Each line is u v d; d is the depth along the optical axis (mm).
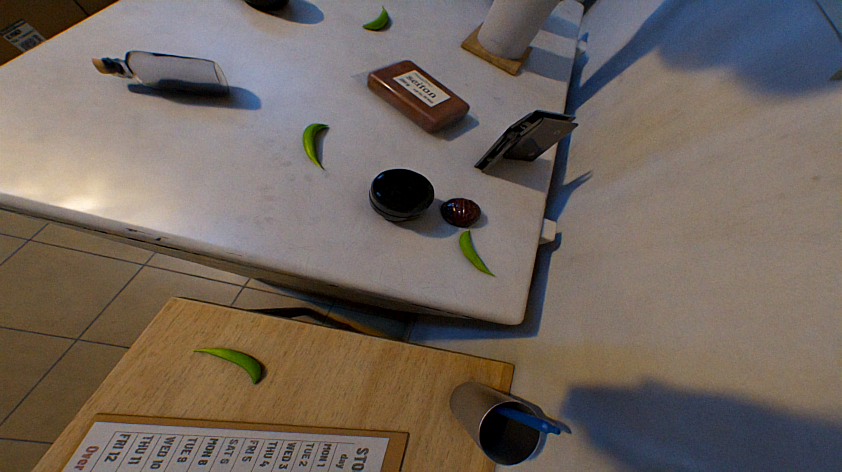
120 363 266
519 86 462
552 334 347
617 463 218
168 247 290
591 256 346
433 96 353
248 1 344
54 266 838
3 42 774
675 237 258
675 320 226
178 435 257
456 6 489
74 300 824
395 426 316
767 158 218
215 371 285
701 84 310
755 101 247
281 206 276
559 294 368
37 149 232
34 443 708
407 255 298
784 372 161
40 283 815
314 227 279
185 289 915
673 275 244
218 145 278
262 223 265
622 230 319
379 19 398
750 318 185
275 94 318
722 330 196
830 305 157
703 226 239
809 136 200
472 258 309
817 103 205
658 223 281
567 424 273
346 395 312
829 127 192
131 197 240
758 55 264
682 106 321
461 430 335
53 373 760
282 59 338
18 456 693
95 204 231
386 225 303
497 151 356
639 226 300
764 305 182
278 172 287
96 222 229
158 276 905
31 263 825
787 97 225
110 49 280
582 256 361
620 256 305
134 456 244
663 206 284
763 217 203
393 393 327
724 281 208
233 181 271
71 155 238
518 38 424
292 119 314
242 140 288
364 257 283
